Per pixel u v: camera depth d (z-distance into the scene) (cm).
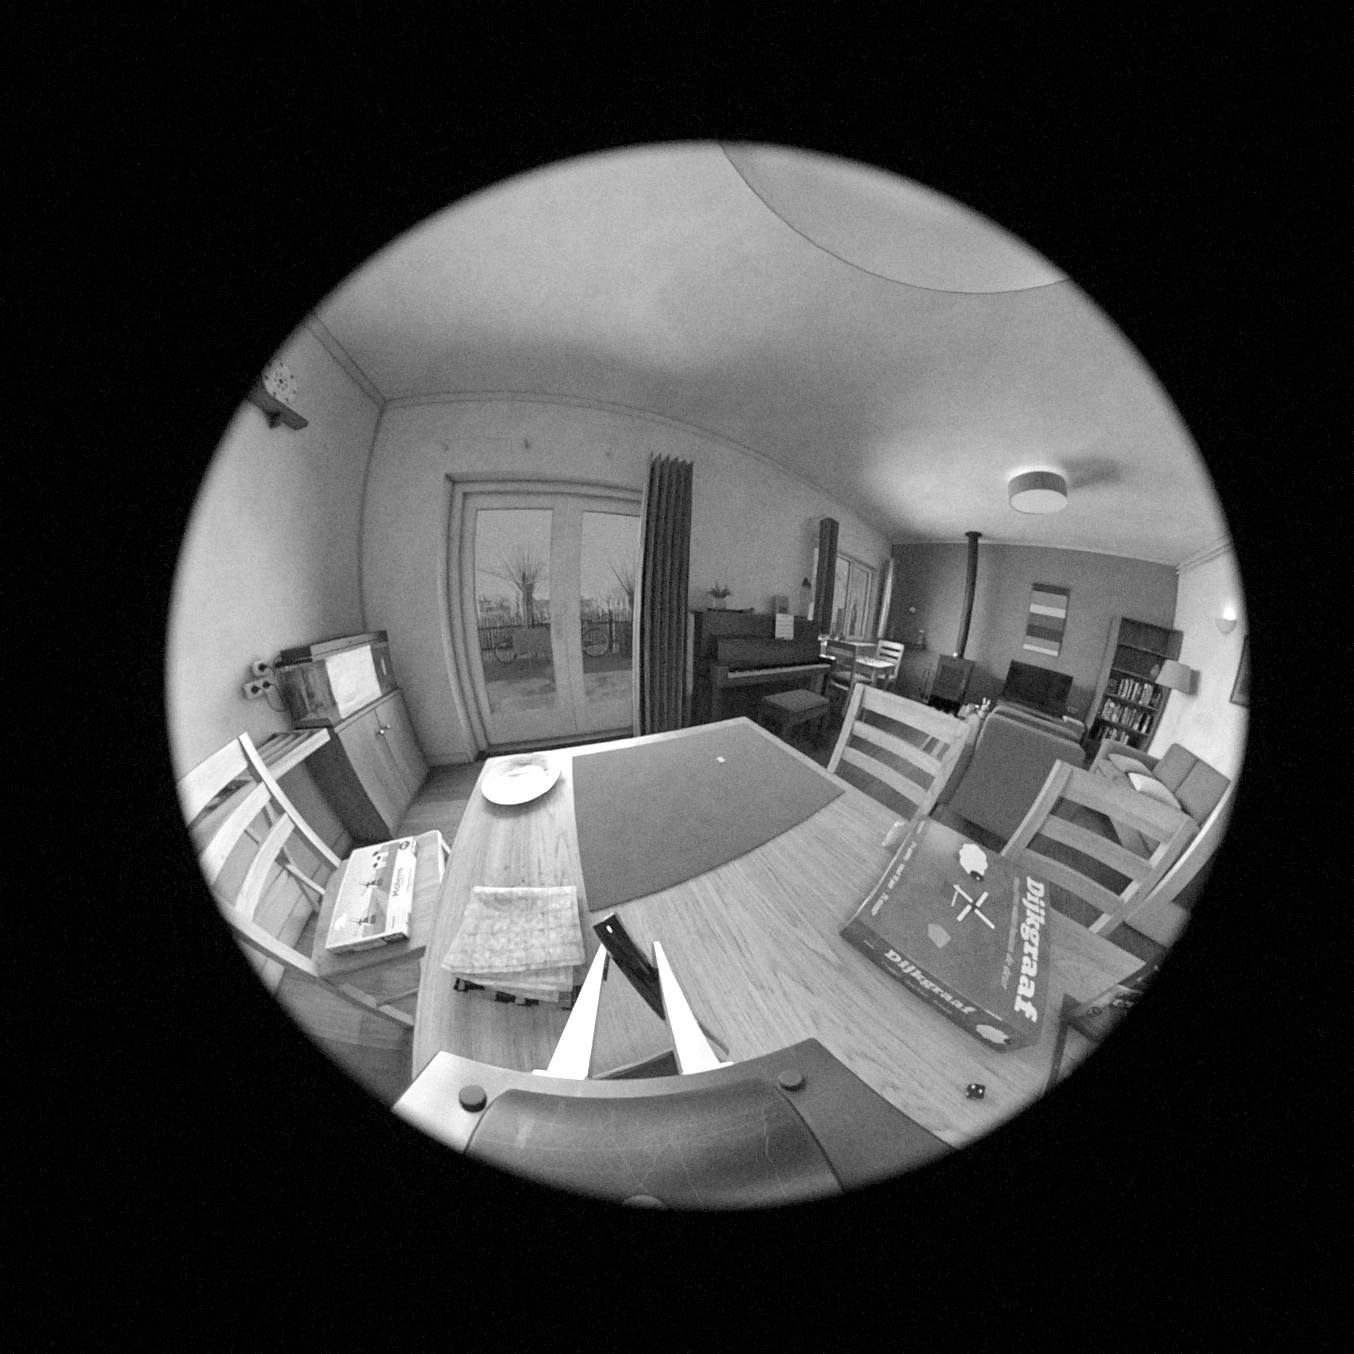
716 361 80.2
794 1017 12.0
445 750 126.4
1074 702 125.3
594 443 112.7
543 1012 9.8
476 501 111.5
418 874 31.7
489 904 18.5
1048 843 45.0
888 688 353.5
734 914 26.3
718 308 44.9
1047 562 138.1
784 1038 9.8
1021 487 78.0
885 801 134.3
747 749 71.7
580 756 61.3
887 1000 11.1
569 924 20.0
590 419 114.1
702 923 24.8
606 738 203.9
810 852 36.8
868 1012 10.5
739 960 19.7
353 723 51.4
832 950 19.5
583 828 38.9
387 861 27.2
